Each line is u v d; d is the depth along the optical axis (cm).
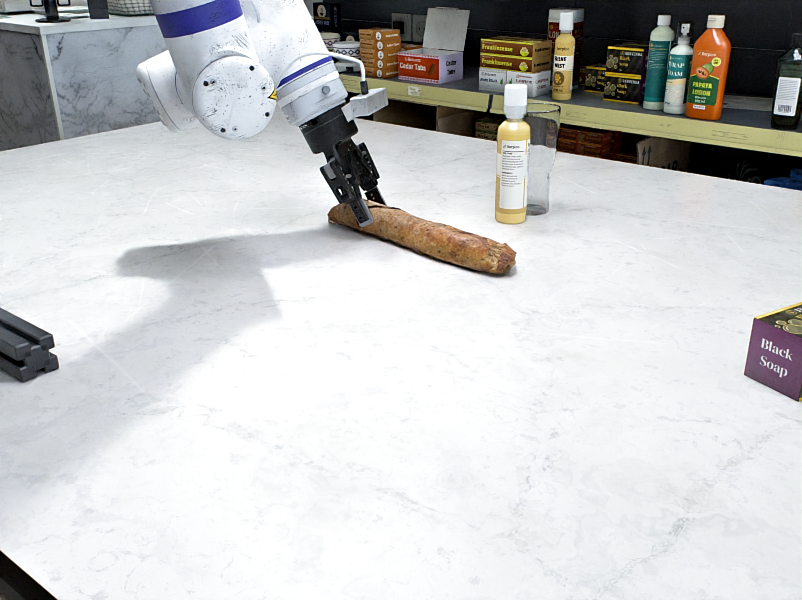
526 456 71.2
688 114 186.9
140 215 133.6
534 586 57.1
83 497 66.7
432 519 63.7
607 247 118.1
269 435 74.6
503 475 68.8
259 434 74.8
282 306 100.4
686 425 75.5
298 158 166.7
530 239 121.5
